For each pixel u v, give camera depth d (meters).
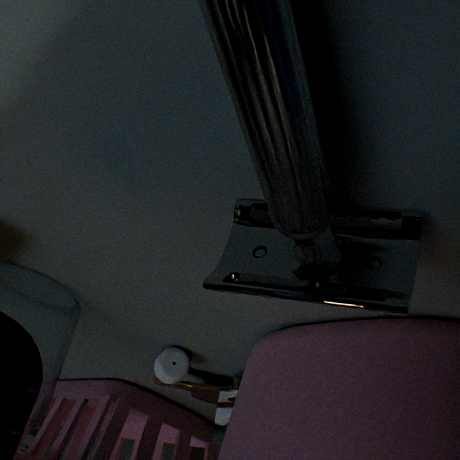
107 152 0.134
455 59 0.084
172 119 0.117
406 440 0.138
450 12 0.078
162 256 0.174
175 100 0.111
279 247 0.127
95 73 0.111
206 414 0.353
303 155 0.093
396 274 0.115
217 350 0.237
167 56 0.102
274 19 0.074
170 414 0.340
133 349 0.273
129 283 0.201
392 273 0.115
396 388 0.147
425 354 0.148
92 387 0.344
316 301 0.113
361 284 0.115
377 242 0.120
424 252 0.132
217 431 0.391
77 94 0.118
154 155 0.130
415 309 0.157
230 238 0.133
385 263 0.117
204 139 0.119
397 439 0.140
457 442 0.135
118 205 0.155
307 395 0.164
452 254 0.129
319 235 0.109
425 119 0.097
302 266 0.118
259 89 0.081
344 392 0.156
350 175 0.116
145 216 0.156
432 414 0.140
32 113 0.129
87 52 0.106
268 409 0.172
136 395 0.330
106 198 0.153
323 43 0.089
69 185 0.153
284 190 0.098
